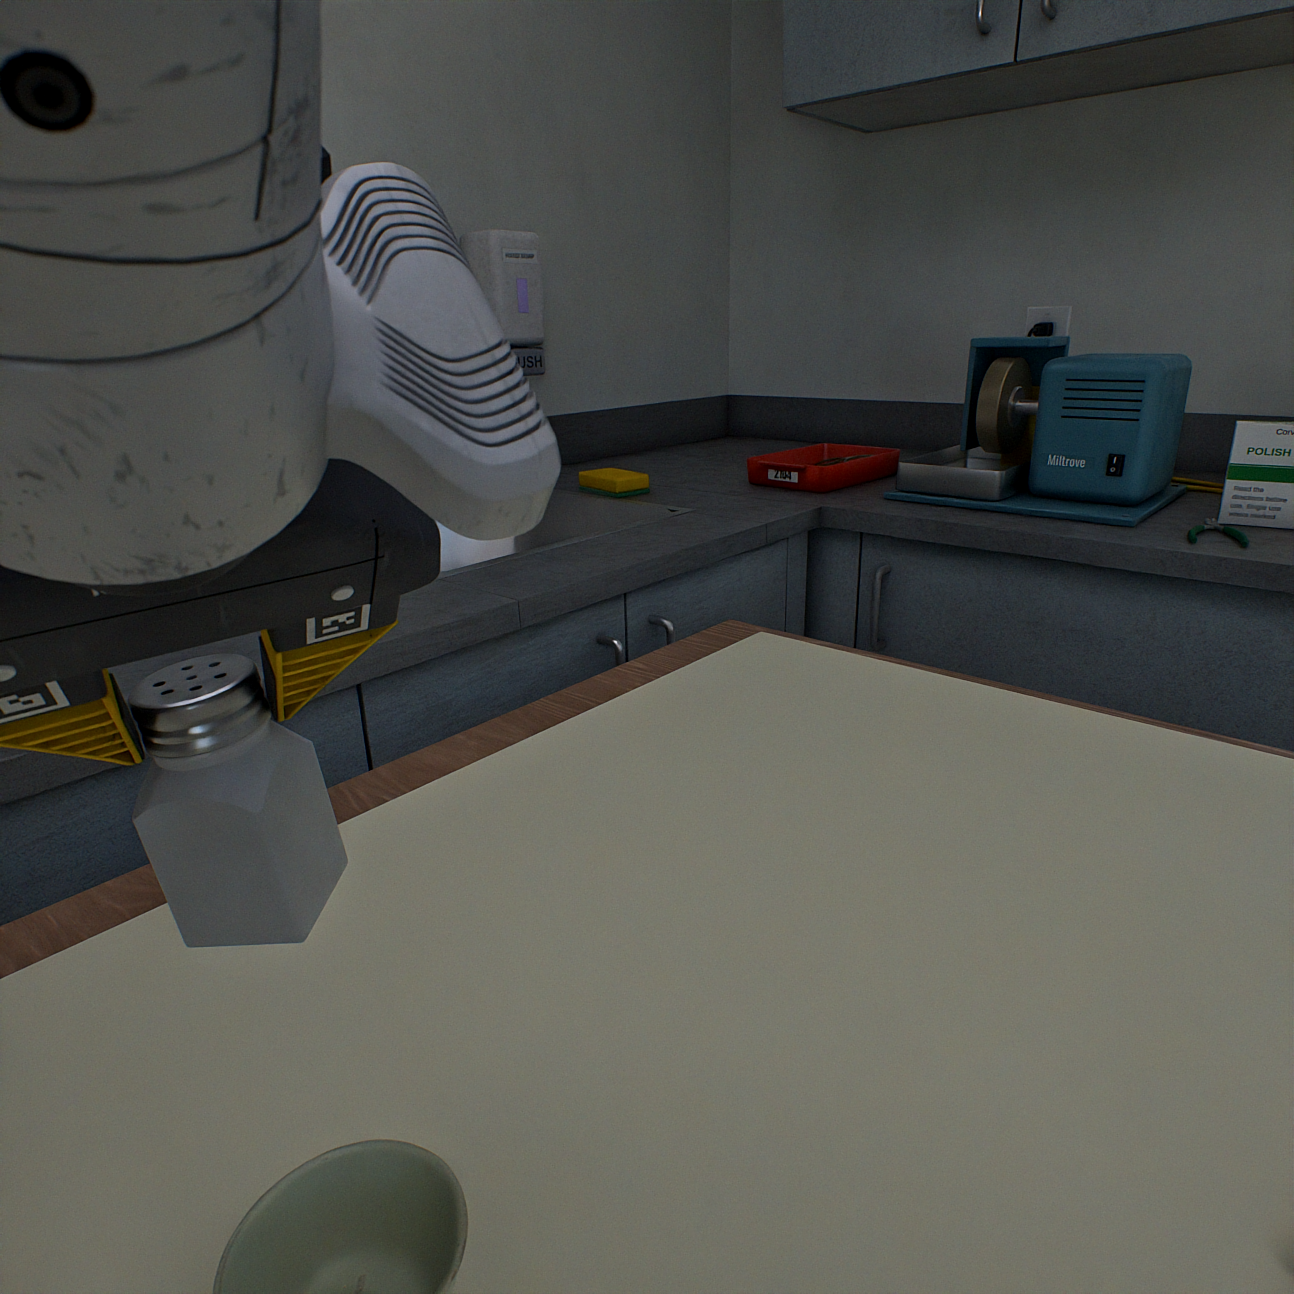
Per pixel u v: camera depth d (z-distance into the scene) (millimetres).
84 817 664
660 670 950
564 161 1656
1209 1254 347
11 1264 353
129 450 128
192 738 281
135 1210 374
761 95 1920
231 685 285
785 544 1336
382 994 492
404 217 187
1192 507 1285
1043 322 1661
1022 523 1210
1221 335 1501
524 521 180
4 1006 489
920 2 1376
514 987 495
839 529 1368
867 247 1858
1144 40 1223
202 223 107
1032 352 1410
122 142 93
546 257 1671
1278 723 1051
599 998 485
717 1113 413
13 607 179
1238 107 1407
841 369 1970
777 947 522
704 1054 447
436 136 1449
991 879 580
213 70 94
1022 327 1702
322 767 809
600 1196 375
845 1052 446
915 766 729
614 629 1078
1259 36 1214
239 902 303
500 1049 453
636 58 1737
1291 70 1354
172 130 95
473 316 181
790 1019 468
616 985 495
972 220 1709
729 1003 480
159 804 287
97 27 84
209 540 154
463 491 167
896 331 1865
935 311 1801
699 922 545
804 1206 369
